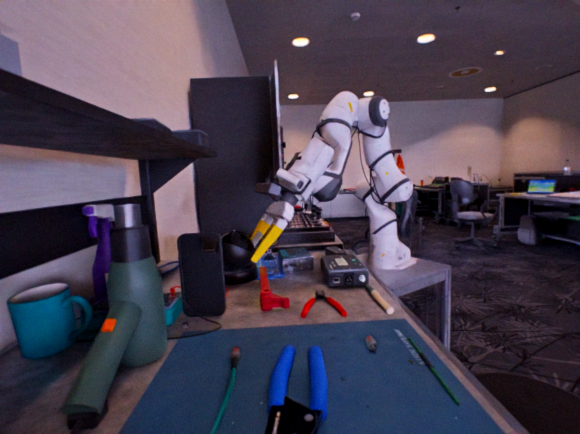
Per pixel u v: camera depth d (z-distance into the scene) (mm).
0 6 572
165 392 393
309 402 364
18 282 583
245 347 489
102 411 351
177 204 1477
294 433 299
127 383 417
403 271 1255
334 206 8445
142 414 357
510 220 4802
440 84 6727
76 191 759
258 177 1753
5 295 554
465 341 2085
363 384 391
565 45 4843
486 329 2229
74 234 641
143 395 389
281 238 1825
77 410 337
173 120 1477
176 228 1448
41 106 292
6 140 486
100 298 625
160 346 473
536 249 4320
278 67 5259
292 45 4405
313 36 4150
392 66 5456
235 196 1760
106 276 688
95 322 564
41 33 669
